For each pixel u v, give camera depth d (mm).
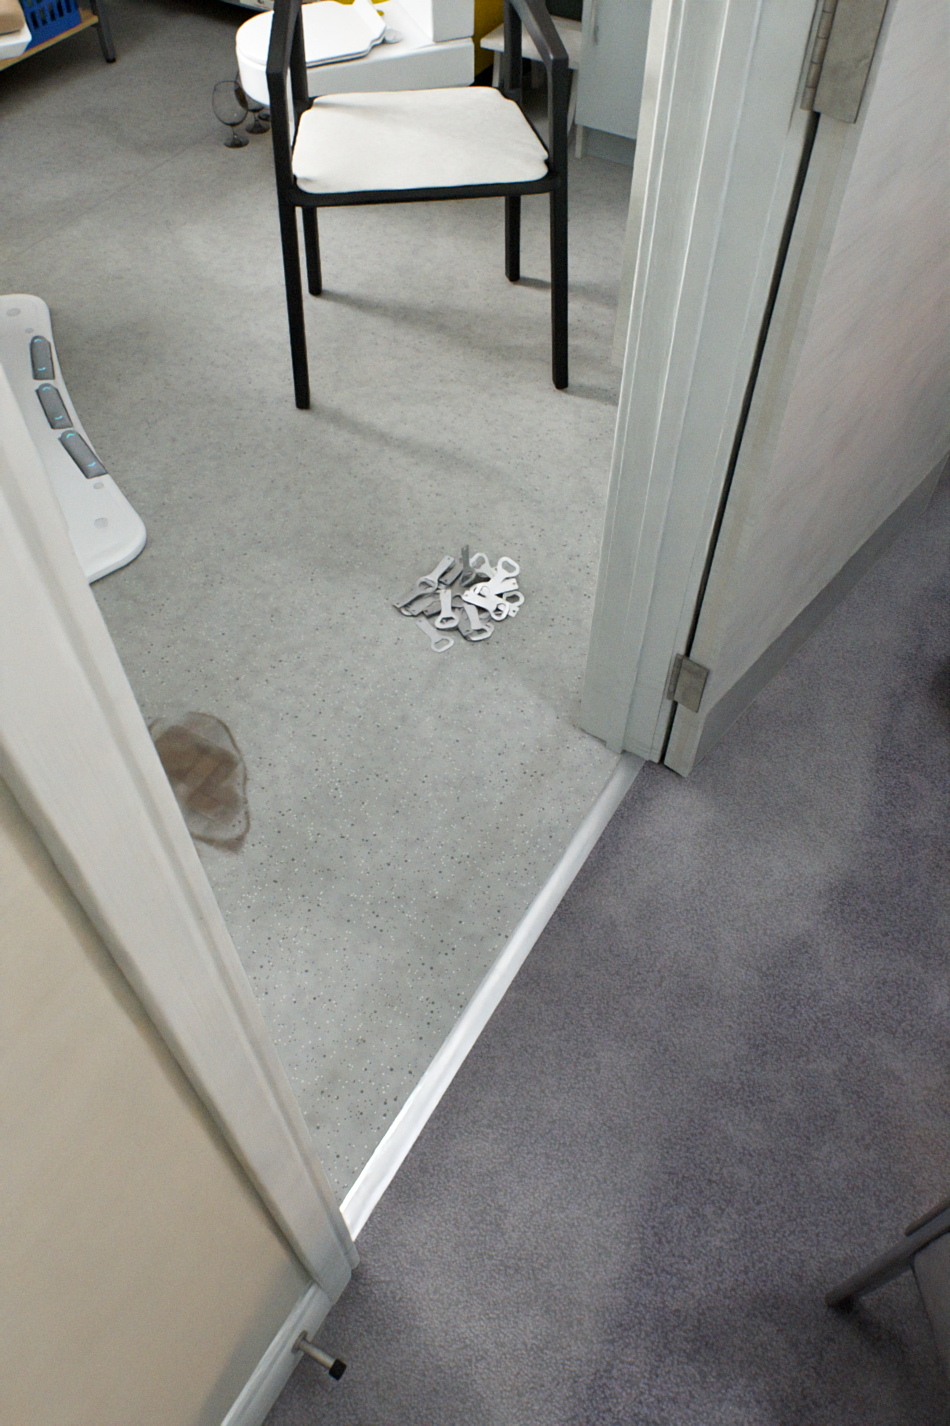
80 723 431
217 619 2017
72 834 457
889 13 902
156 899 541
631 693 1706
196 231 2850
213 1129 784
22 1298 630
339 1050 1524
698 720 1676
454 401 2418
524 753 1836
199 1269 884
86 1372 763
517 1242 1374
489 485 2248
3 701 387
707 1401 1272
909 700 1909
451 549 2133
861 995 1577
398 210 2921
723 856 1716
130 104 3294
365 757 1829
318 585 2072
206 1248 878
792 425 1259
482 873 1696
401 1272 1353
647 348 1259
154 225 2868
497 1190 1412
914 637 1999
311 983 1584
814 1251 1370
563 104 2008
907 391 1586
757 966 1603
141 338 2558
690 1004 1567
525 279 2719
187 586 2068
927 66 1010
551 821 1754
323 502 2214
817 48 947
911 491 1990
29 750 411
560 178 2103
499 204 2943
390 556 2120
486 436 2345
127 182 3005
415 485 2247
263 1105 805
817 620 1945
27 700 398
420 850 1720
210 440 2332
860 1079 1502
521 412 2396
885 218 1136
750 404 1285
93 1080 597
